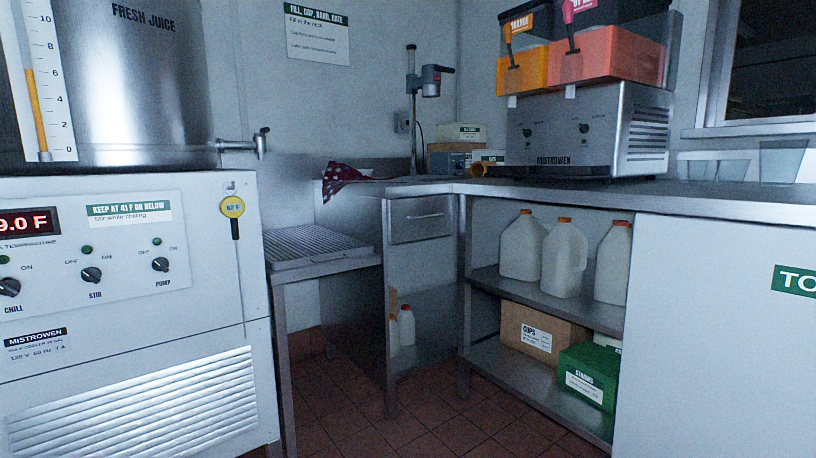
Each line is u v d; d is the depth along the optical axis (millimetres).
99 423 849
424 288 2230
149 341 885
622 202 872
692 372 803
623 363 923
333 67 1708
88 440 838
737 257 718
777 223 662
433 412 1414
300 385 1598
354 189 1354
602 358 1203
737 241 715
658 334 849
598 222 1585
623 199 870
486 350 1497
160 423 920
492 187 1193
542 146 1267
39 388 779
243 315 969
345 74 1747
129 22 828
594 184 1144
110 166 837
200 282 933
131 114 849
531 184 1187
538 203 1816
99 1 789
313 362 1778
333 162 1574
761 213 677
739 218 703
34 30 738
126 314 851
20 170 801
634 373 904
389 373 1327
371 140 1877
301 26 1595
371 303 1352
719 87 1290
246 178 963
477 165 1657
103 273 806
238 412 1029
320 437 1295
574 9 1051
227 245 958
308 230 1534
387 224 1248
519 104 1322
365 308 1397
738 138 1184
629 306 895
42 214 734
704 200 744
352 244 1270
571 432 1300
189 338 935
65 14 763
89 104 802
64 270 768
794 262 655
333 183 1474
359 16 1748
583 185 1111
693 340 794
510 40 1173
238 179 952
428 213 1309
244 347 1019
